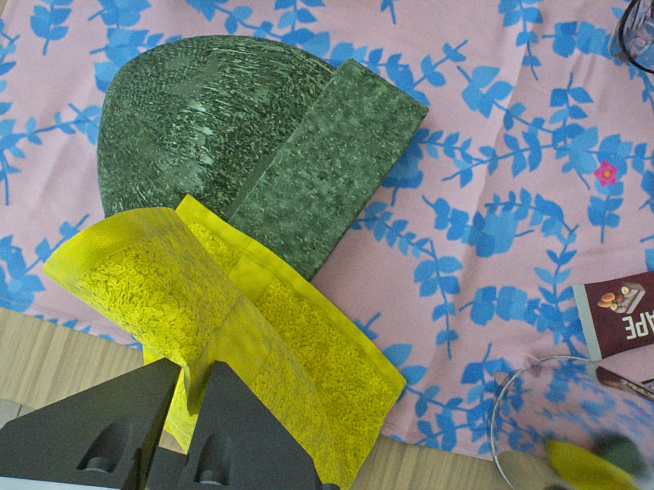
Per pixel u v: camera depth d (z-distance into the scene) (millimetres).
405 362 321
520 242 335
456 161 335
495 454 312
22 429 100
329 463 266
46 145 316
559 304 334
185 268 166
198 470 103
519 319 331
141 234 150
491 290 331
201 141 296
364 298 325
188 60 302
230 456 108
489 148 335
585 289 327
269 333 214
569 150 342
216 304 175
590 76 347
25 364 307
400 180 332
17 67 318
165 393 127
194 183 297
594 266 338
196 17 328
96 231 138
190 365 137
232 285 212
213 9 330
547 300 334
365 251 327
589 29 349
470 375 326
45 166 315
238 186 305
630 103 347
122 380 129
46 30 321
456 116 338
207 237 294
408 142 314
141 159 299
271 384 189
